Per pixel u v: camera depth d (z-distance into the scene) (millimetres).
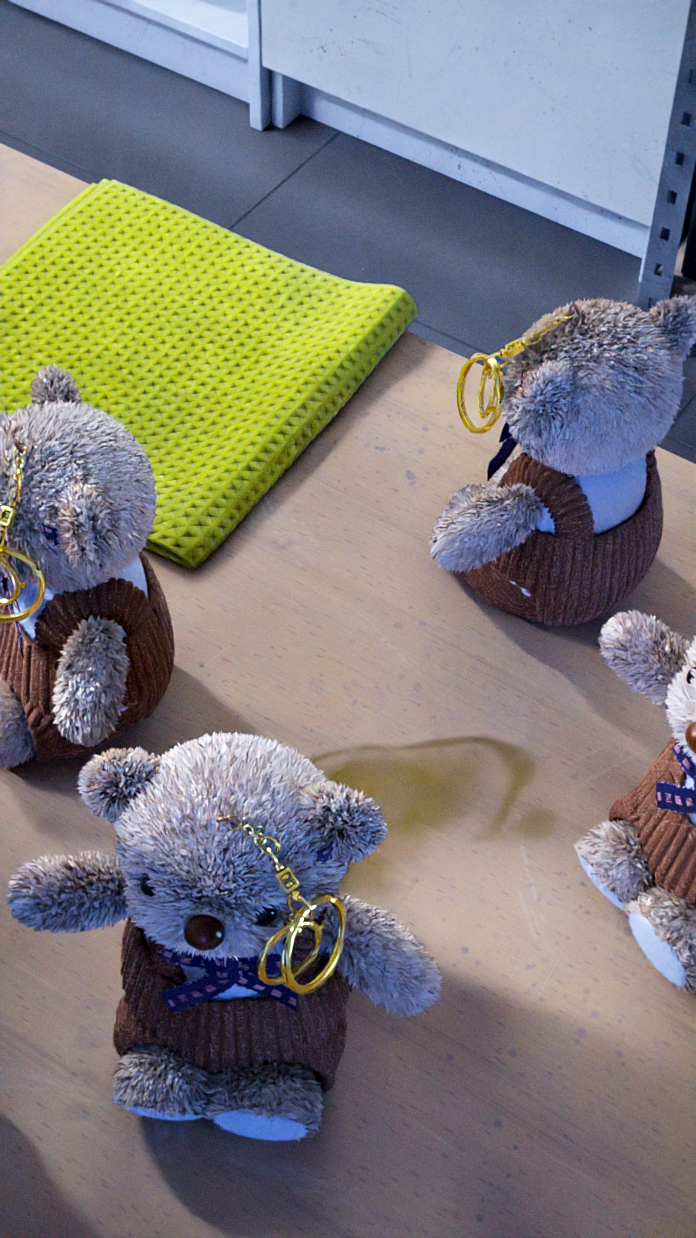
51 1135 596
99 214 877
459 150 2314
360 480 780
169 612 689
